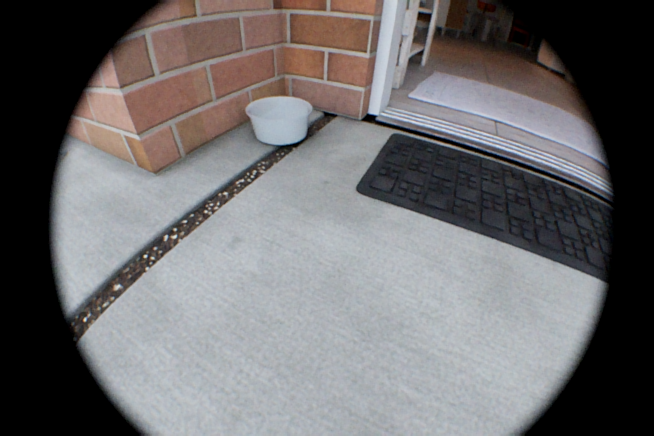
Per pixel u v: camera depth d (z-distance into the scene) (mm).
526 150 653
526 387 237
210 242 360
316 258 351
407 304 309
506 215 440
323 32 597
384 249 370
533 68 2251
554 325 290
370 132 656
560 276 349
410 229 404
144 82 379
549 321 295
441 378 247
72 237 346
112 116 409
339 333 278
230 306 293
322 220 407
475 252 376
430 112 804
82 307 277
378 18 556
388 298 313
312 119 700
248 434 203
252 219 399
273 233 380
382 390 238
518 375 247
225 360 249
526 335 282
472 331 286
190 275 318
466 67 1539
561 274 352
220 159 524
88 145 562
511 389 237
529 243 391
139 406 204
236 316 284
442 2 3073
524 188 511
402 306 306
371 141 618
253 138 598
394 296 316
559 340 275
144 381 223
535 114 926
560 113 1025
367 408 226
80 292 282
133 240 353
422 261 358
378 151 584
